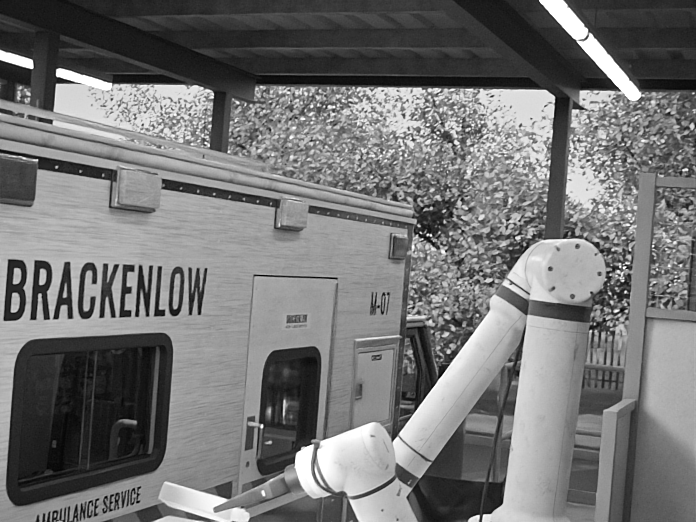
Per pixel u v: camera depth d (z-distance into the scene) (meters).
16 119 3.165
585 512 8.233
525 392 2.112
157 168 3.869
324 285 5.241
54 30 7.524
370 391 5.895
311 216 5.055
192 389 4.180
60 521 2.799
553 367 2.085
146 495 3.933
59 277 3.392
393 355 6.183
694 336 3.485
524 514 2.088
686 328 3.495
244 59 10.093
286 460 4.973
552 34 7.902
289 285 4.889
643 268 3.525
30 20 7.289
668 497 3.500
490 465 2.239
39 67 7.420
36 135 3.246
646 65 8.749
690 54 8.435
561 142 8.524
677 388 3.500
